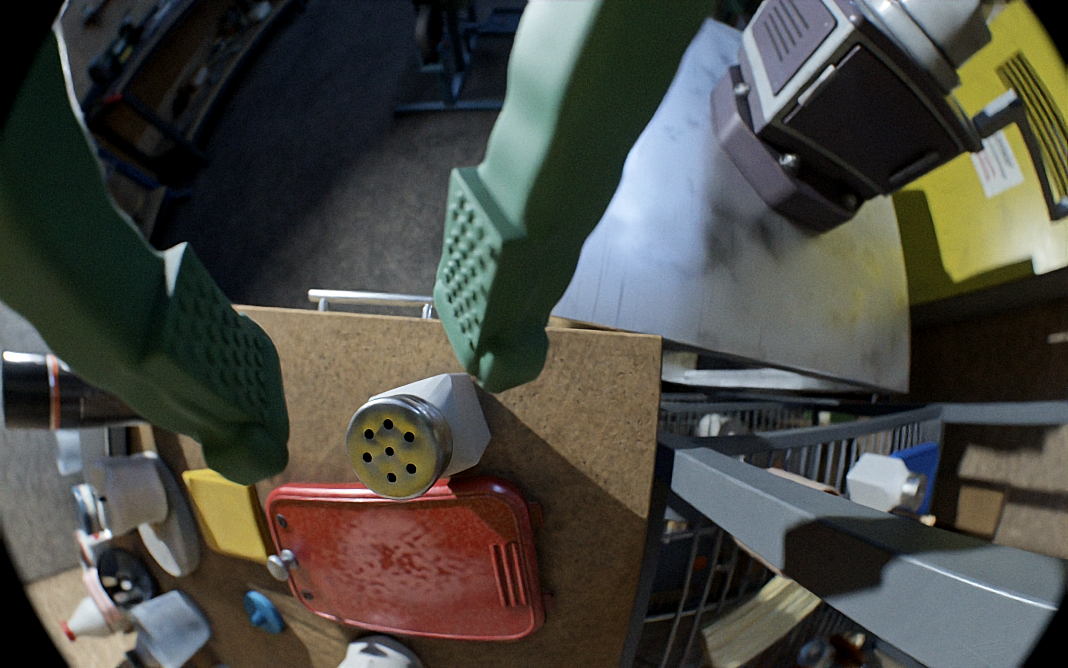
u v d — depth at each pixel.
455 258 0.059
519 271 0.050
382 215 1.136
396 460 0.104
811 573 0.071
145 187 0.813
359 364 0.200
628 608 0.188
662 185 0.275
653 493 0.240
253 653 0.144
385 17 1.307
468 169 0.052
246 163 1.134
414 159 1.174
